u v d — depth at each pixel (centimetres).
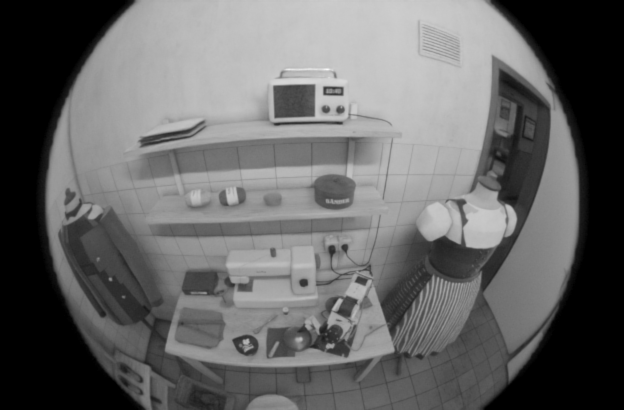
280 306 102.4
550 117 78.6
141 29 48.3
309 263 92.1
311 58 69.8
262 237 110.3
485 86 75.4
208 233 106.3
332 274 123.7
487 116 84.1
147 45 54.6
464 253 69.7
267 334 90.7
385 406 101.5
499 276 153.9
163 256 112.9
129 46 51.1
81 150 69.5
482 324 145.0
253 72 70.5
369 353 81.9
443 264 78.5
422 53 68.4
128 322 76.5
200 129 71.8
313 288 99.7
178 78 66.6
